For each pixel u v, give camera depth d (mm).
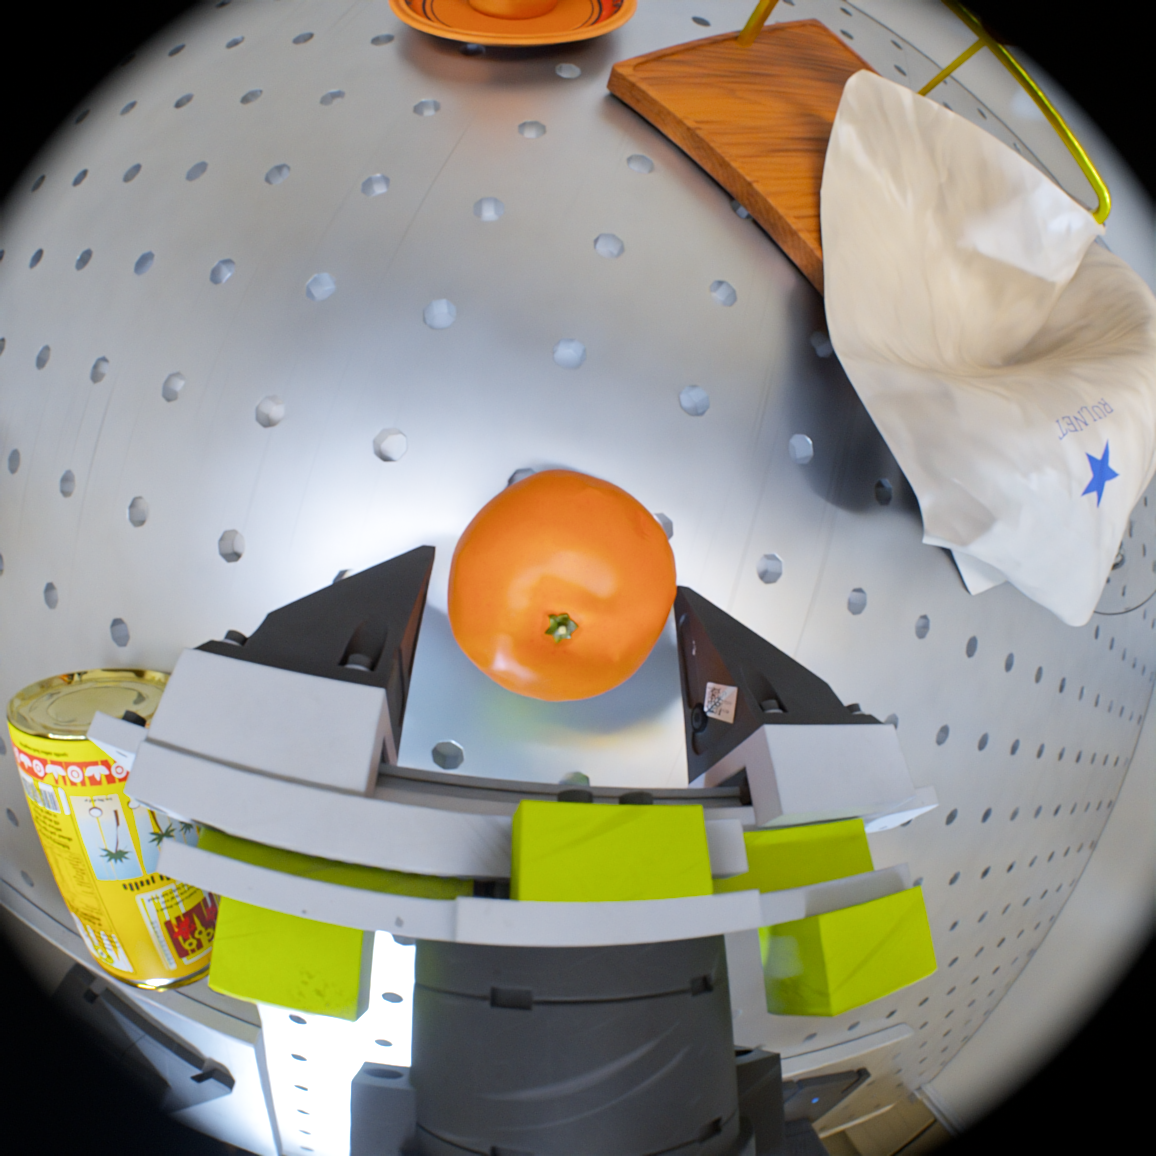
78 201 116
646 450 175
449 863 63
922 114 115
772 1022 218
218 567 152
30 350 122
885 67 184
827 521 190
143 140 120
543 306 165
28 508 130
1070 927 279
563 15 144
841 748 95
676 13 159
